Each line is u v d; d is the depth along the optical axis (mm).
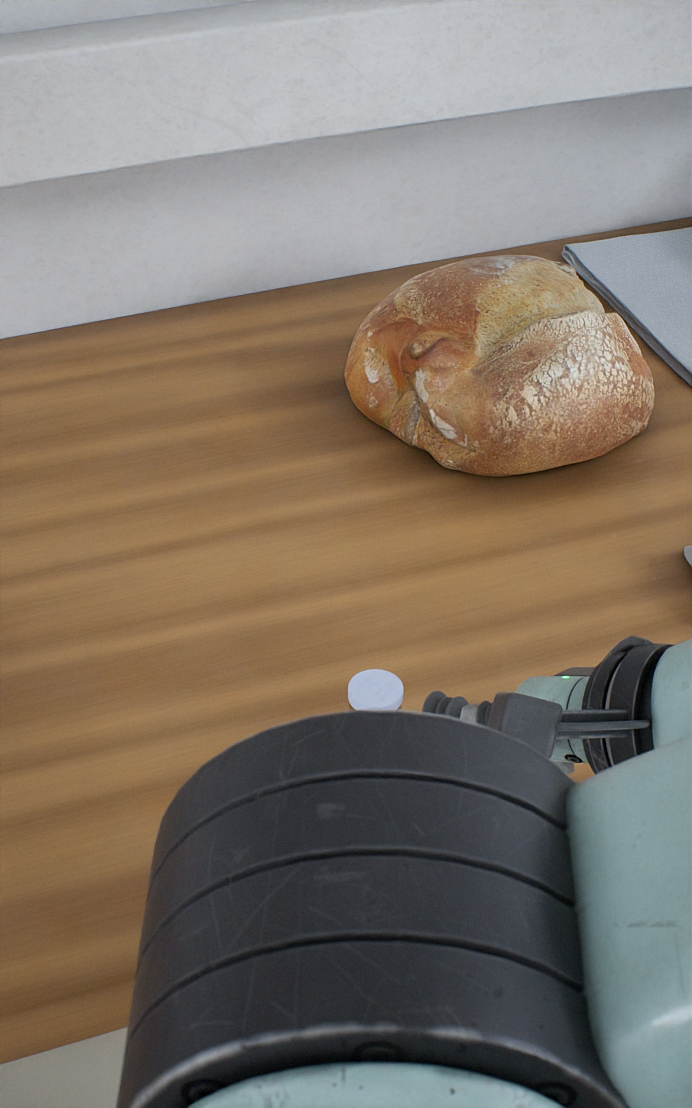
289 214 1166
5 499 980
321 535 952
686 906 330
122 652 868
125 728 820
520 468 982
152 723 824
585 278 1210
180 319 1158
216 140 1053
